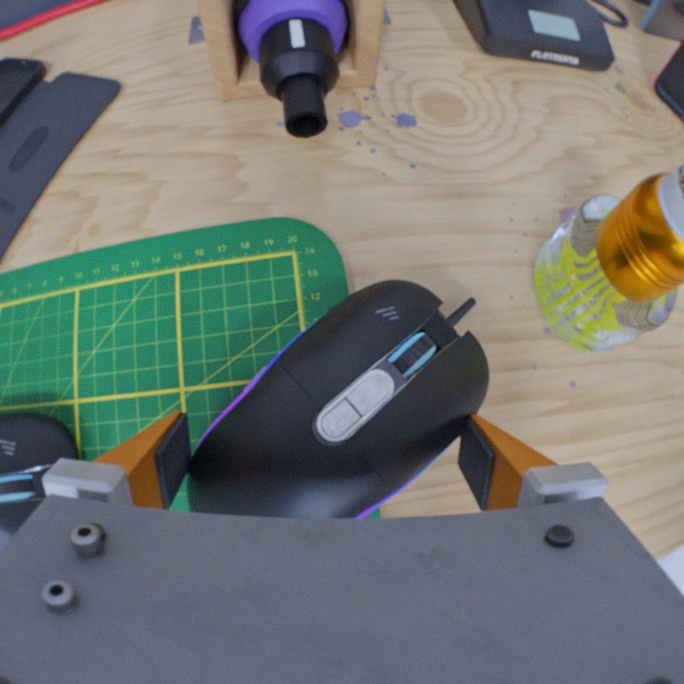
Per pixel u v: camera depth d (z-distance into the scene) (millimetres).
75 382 175
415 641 57
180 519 85
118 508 86
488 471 132
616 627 53
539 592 65
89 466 102
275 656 54
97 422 171
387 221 199
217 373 178
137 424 172
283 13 158
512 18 207
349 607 65
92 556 69
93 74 222
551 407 182
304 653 55
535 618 59
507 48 218
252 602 65
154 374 177
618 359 188
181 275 187
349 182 203
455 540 81
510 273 196
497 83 225
